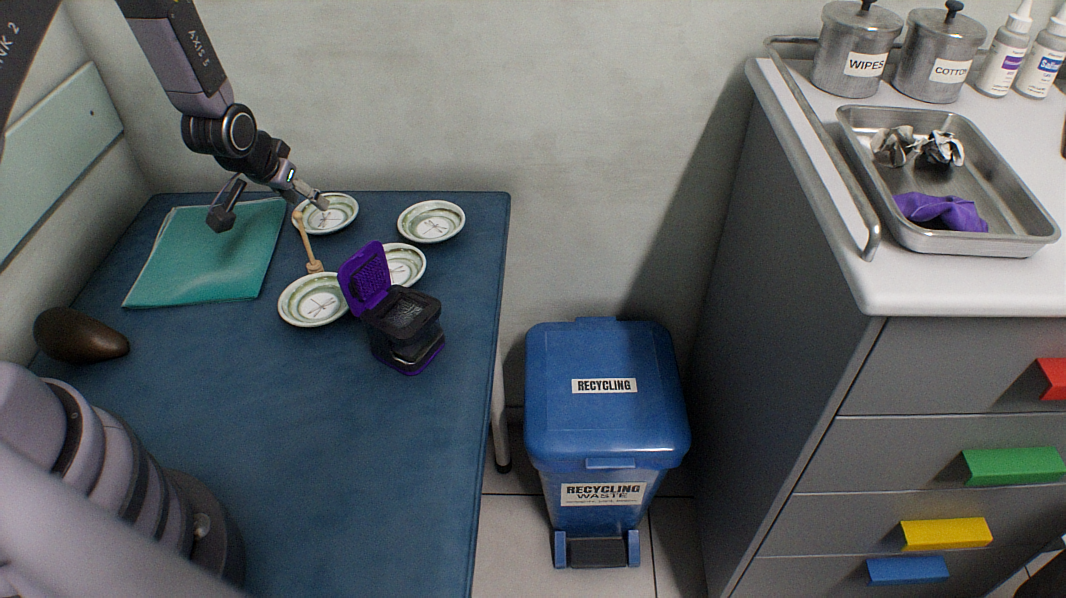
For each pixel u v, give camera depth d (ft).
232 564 1.690
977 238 1.607
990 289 1.606
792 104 2.345
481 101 2.964
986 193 1.910
